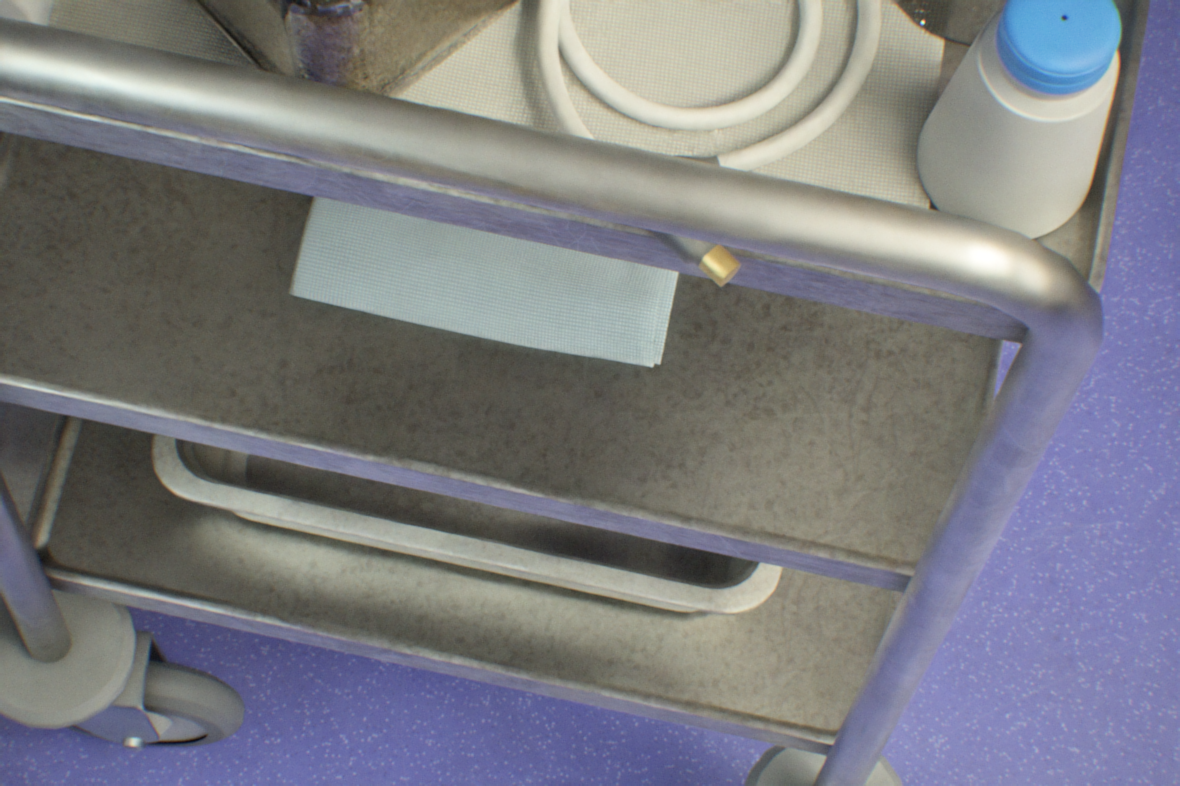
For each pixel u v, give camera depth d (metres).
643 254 1.063
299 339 1.366
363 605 1.636
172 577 1.638
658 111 1.069
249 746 1.872
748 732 1.618
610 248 1.064
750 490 1.348
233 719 1.800
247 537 1.647
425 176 0.980
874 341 1.375
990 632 1.914
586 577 1.541
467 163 0.974
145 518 1.649
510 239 1.377
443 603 1.638
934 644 1.333
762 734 1.616
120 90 0.979
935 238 0.967
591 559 1.649
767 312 1.378
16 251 1.376
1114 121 1.076
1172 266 2.006
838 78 1.085
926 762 1.884
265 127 0.978
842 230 0.968
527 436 1.354
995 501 1.146
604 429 1.356
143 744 1.806
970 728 1.892
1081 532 1.939
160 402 1.353
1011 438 1.085
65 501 1.651
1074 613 1.920
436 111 0.980
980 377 1.369
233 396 1.355
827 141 1.076
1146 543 1.938
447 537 1.546
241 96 0.976
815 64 1.087
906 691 1.404
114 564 1.639
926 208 0.977
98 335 1.363
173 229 1.382
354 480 1.660
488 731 1.881
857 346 1.374
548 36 1.071
